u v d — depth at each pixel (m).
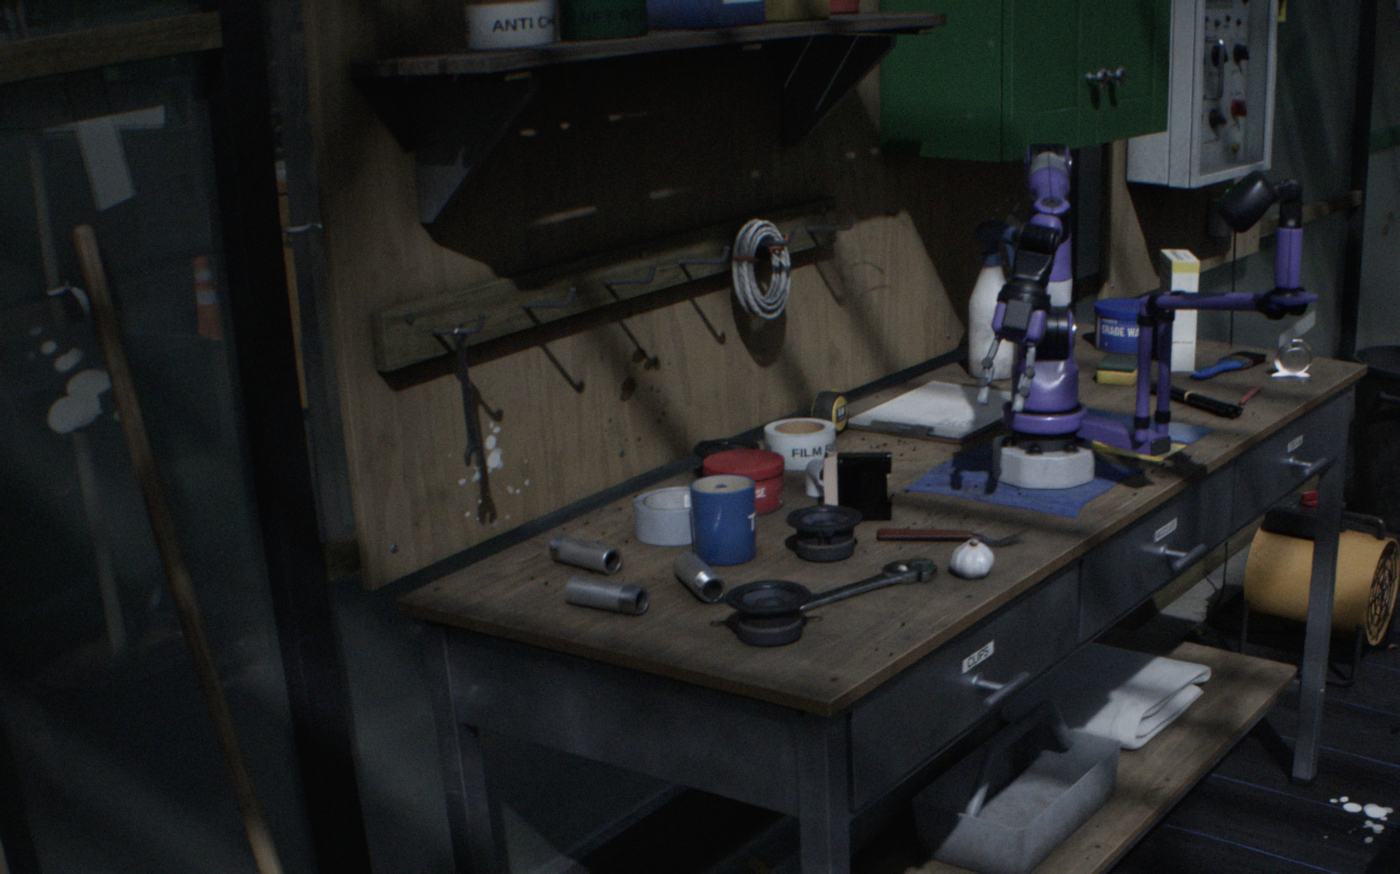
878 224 2.781
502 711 2.101
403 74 1.742
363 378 1.936
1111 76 2.816
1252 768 3.612
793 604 1.899
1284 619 4.032
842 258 2.718
